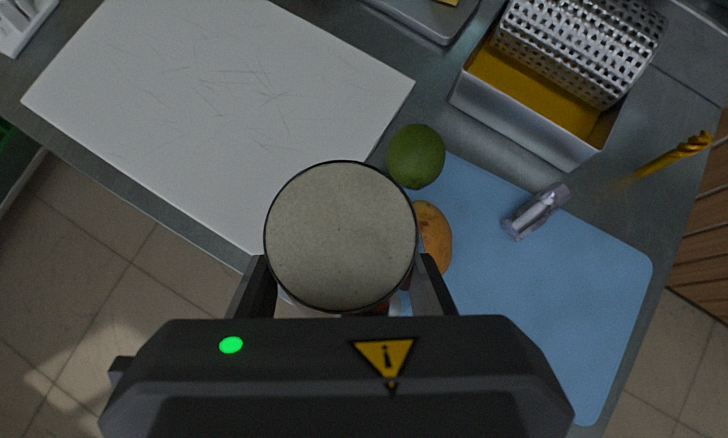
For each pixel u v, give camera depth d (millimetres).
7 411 1210
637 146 505
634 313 456
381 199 158
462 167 486
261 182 460
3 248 1325
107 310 1298
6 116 483
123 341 1279
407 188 456
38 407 1220
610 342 448
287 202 158
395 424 87
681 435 1272
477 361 100
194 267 1339
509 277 460
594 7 401
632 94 521
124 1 507
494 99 450
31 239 1337
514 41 450
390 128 496
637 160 500
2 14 456
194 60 491
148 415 94
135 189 469
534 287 458
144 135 468
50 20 516
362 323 111
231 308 135
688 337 1346
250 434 84
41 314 1284
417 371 97
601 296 459
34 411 1216
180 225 462
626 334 450
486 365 99
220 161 464
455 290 455
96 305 1300
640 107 517
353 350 102
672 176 498
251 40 499
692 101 524
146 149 464
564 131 429
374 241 153
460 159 488
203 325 109
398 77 495
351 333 108
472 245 466
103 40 494
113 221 1362
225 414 88
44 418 1213
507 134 492
